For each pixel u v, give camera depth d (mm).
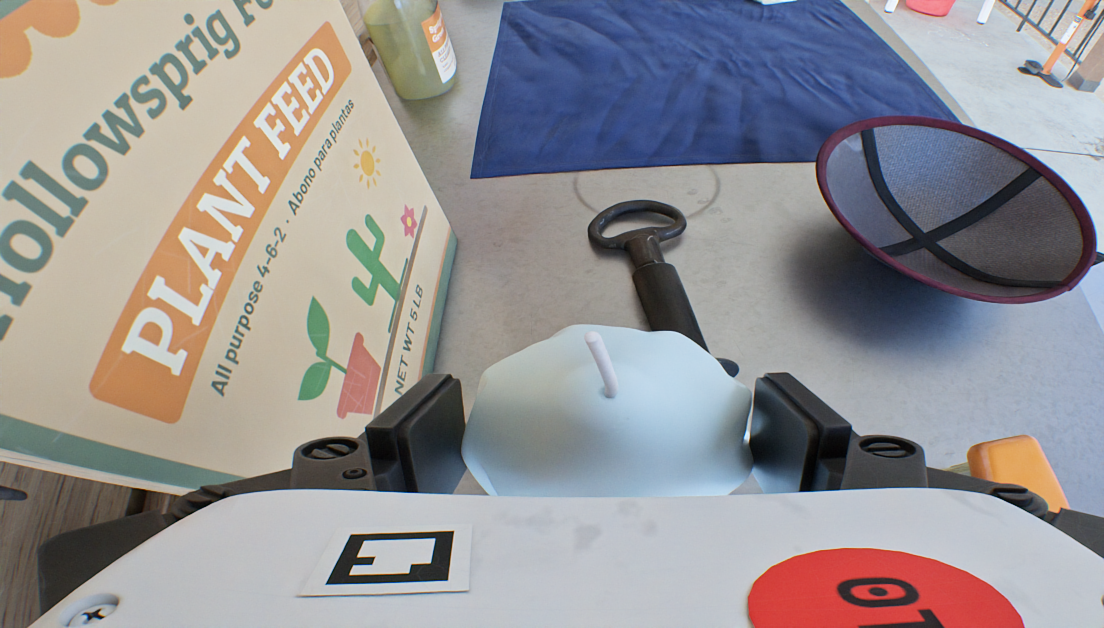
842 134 280
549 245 310
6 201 60
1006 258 271
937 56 1941
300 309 152
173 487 98
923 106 378
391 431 90
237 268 123
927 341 264
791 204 321
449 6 516
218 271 115
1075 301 272
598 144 357
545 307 287
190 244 105
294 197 147
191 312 106
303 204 152
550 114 380
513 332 279
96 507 207
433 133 377
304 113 147
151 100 88
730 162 342
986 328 266
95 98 74
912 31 2074
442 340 278
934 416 241
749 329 274
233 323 121
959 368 254
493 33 467
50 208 69
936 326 269
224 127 113
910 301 278
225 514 51
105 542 58
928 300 278
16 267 63
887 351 262
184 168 101
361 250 192
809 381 256
